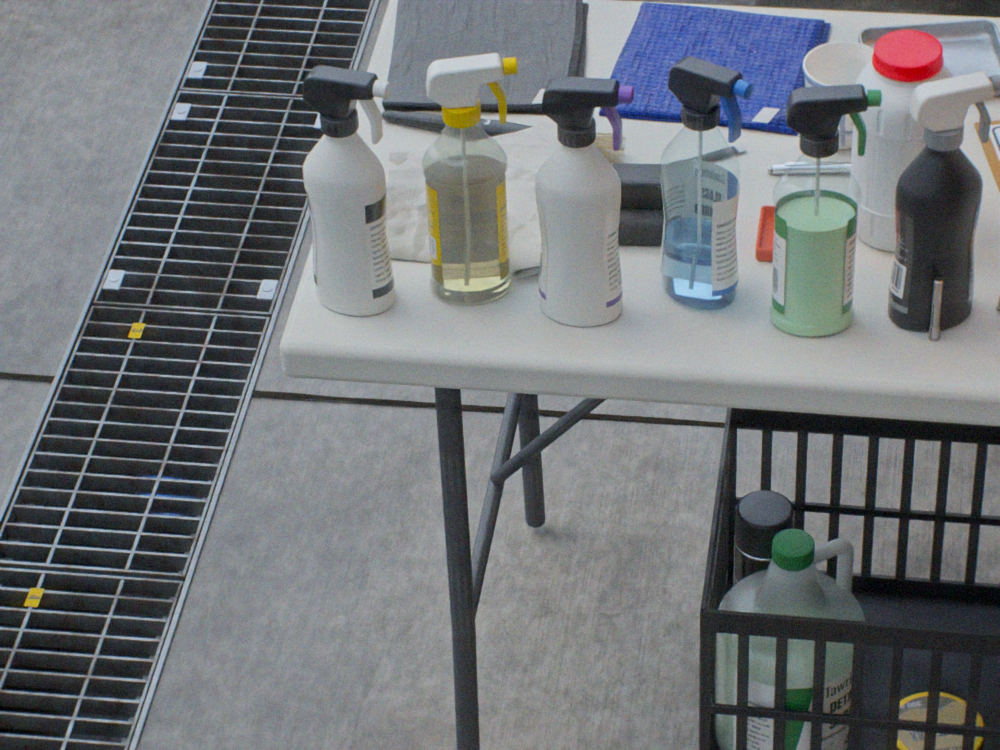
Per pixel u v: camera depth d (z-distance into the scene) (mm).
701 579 3392
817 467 3532
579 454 3568
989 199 2718
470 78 2480
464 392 3667
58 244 3936
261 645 3339
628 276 2650
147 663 3327
